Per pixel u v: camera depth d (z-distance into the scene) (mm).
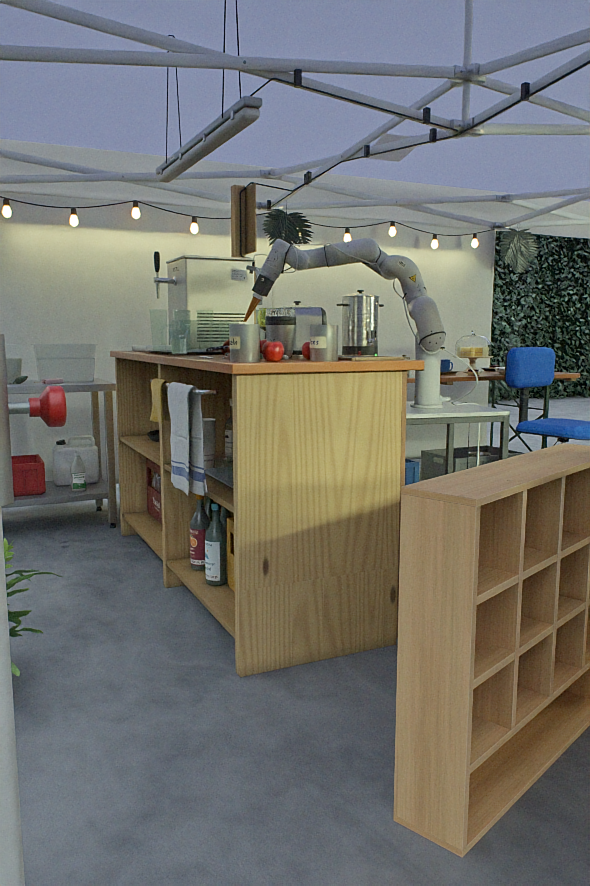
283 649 2248
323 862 1425
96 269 4329
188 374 2885
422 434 5495
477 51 3764
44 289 4220
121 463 3683
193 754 1793
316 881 1375
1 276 4113
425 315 2634
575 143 4835
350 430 2244
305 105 4030
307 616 2269
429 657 1439
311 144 4434
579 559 1813
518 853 1450
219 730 1902
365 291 5122
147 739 1859
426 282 5326
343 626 2331
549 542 1656
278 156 4546
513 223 5334
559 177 5325
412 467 4654
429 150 4684
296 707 2021
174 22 3280
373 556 2344
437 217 5284
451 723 1421
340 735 1879
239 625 2173
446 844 1461
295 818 1555
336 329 2235
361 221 5033
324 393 2188
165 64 2356
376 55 3702
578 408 10363
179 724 1931
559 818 1555
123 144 4204
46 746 1826
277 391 2122
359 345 4587
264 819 1552
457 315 5487
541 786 1666
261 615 2199
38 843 1476
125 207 4350
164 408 2599
